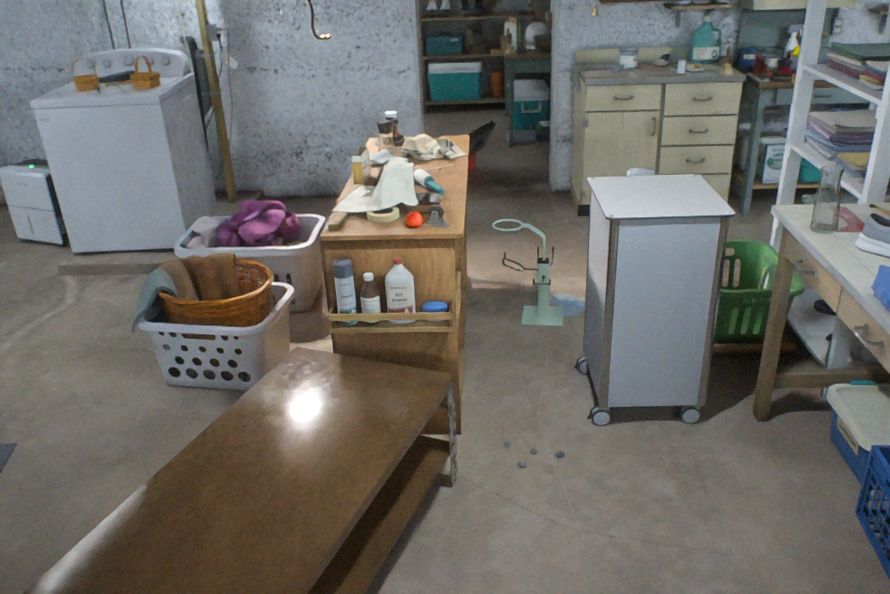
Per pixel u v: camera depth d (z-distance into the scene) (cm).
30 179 469.1
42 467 286.8
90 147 426.0
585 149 478.3
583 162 482.0
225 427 231.2
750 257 367.4
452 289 269.3
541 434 295.1
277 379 254.6
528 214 512.6
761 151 493.6
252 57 516.4
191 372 338.0
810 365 332.5
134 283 434.2
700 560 235.0
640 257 266.7
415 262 265.2
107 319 395.0
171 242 452.2
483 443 291.3
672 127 470.4
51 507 266.6
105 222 445.7
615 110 468.9
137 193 438.5
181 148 448.2
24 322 395.1
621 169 483.2
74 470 284.6
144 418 313.7
